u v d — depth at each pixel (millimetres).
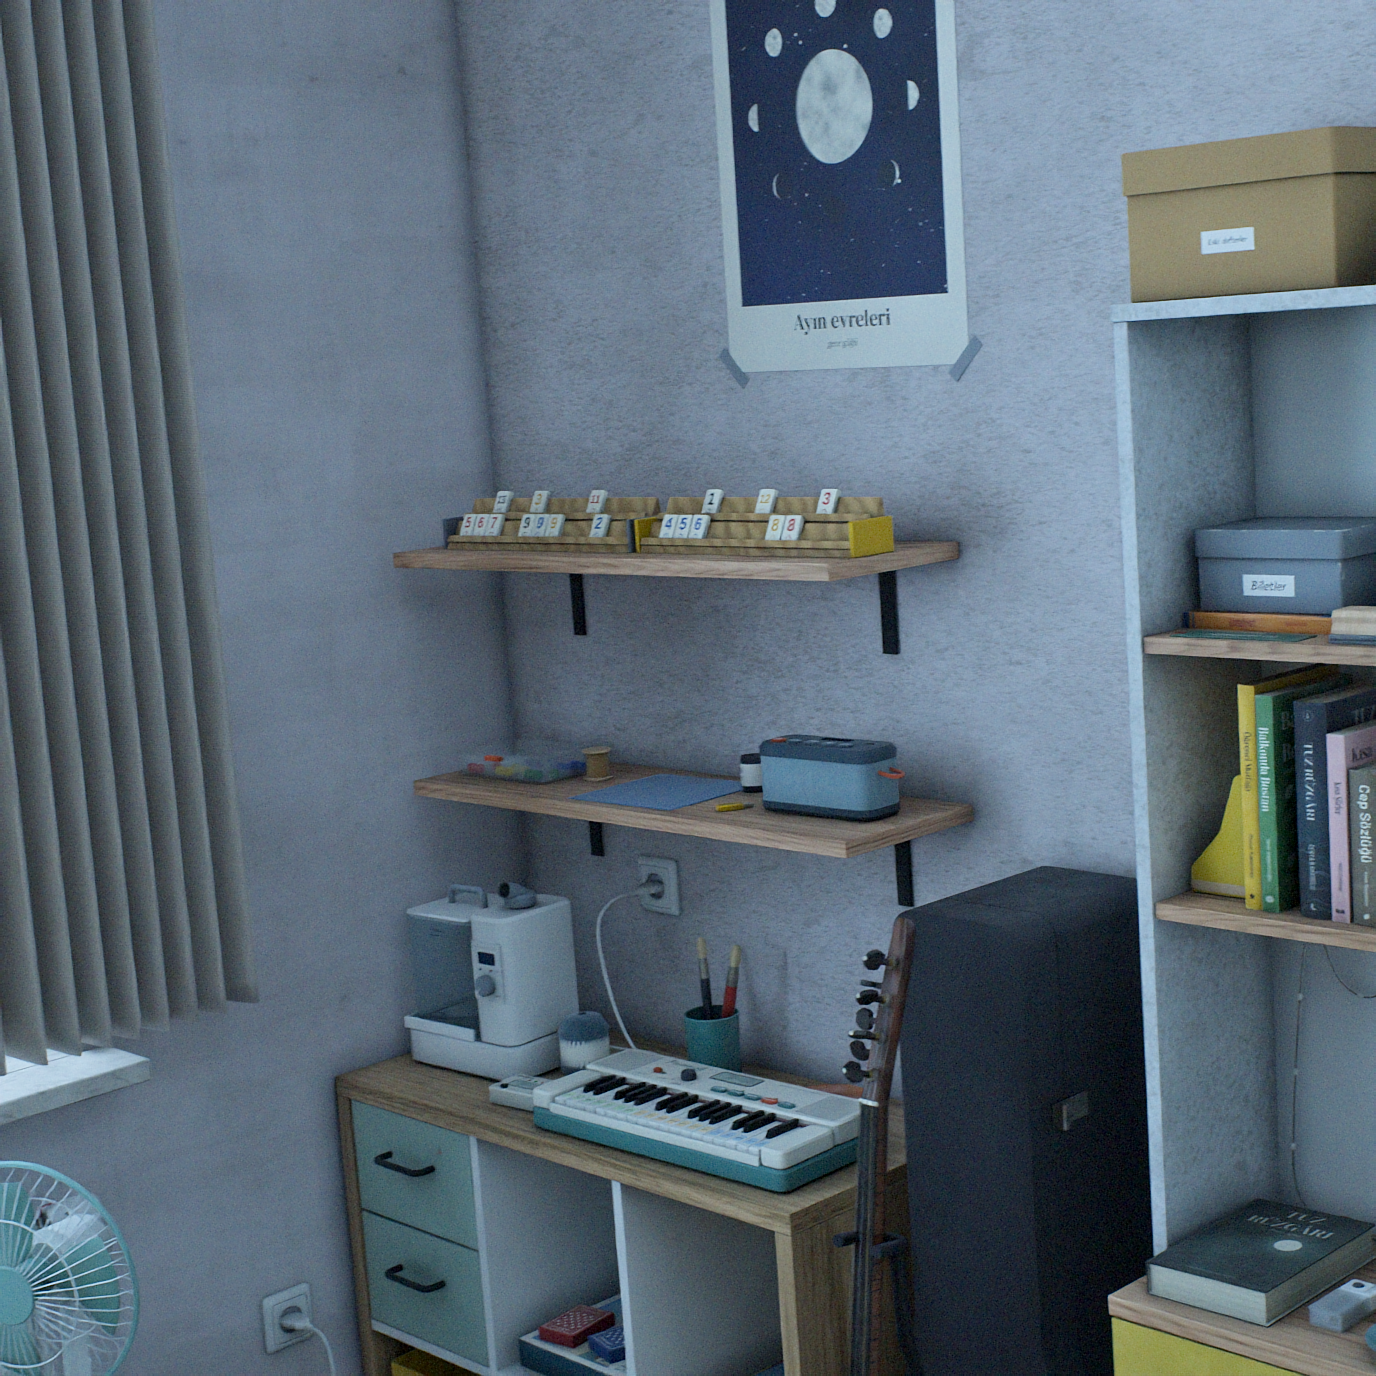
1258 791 2437
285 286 3335
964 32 2834
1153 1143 2568
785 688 3225
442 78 3506
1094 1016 2717
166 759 3042
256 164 3291
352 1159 3453
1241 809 2490
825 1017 3267
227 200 3262
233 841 3136
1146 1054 2556
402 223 3470
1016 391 2860
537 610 3588
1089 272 2755
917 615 3031
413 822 3547
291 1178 3429
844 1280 2857
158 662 3023
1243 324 2578
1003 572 2917
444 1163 3291
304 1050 3433
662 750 3429
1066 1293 2710
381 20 3424
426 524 3532
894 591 3050
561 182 3400
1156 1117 2559
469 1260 3282
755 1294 3199
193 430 3048
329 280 3386
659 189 3255
